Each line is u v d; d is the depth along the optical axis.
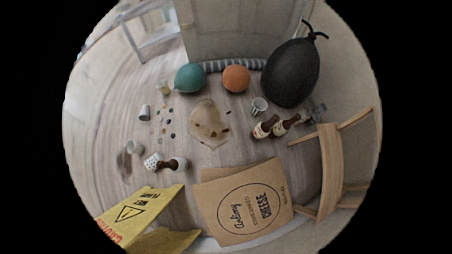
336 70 0.243
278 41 0.533
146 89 0.624
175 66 0.704
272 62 0.389
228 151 0.460
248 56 0.700
